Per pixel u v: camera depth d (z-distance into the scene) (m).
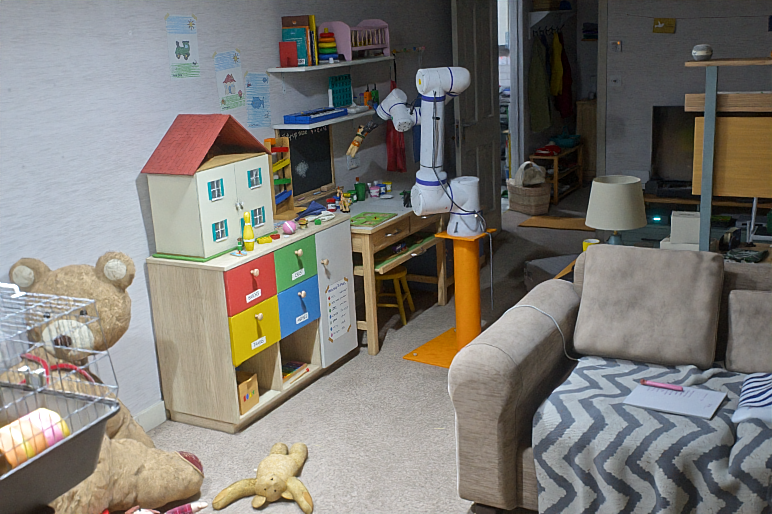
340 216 4.587
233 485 3.434
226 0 4.337
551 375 3.411
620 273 3.429
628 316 3.397
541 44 8.165
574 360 3.680
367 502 3.371
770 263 3.548
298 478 3.576
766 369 3.177
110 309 3.284
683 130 6.243
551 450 2.989
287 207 4.756
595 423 2.923
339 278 4.585
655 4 6.325
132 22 3.803
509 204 8.205
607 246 3.489
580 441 2.925
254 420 4.123
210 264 3.792
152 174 3.865
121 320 3.336
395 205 5.168
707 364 3.224
